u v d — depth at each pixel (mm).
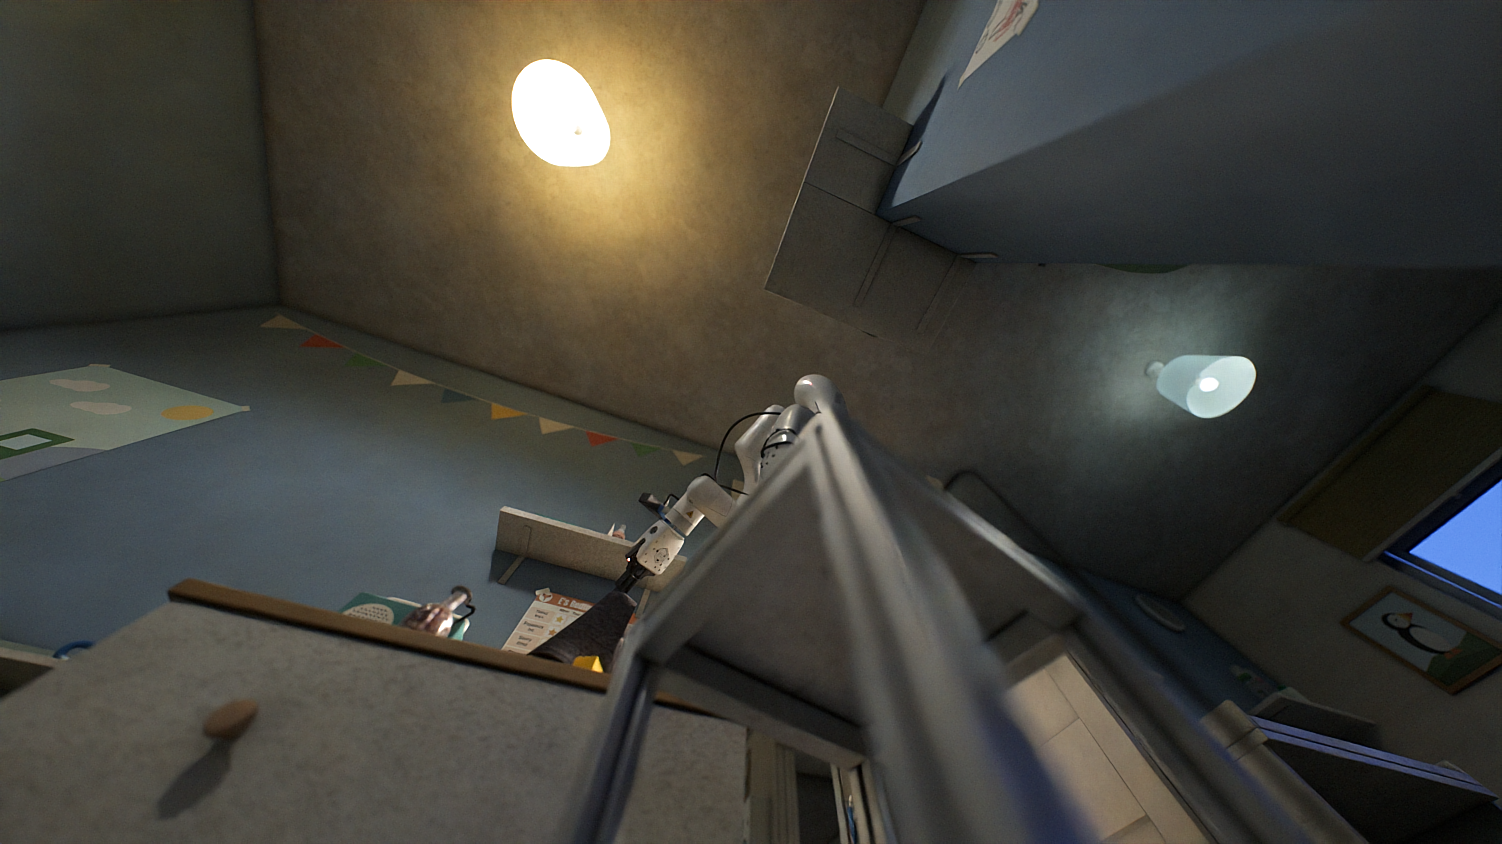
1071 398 2091
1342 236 361
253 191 1565
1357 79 225
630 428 2008
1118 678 352
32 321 1163
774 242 1748
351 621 498
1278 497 2392
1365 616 2002
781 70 1502
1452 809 952
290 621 478
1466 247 310
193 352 1330
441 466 1306
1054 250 732
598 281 1796
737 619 440
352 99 1501
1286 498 2397
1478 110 213
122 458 939
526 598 1020
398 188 1626
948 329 1925
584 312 1850
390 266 1747
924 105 942
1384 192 293
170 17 1217
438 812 390
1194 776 283
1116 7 376
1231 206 387
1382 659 1922
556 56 1467
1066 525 2440
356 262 1736
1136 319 1927
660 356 1945
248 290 1661
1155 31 318
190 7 1248
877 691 138
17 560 709
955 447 2195
